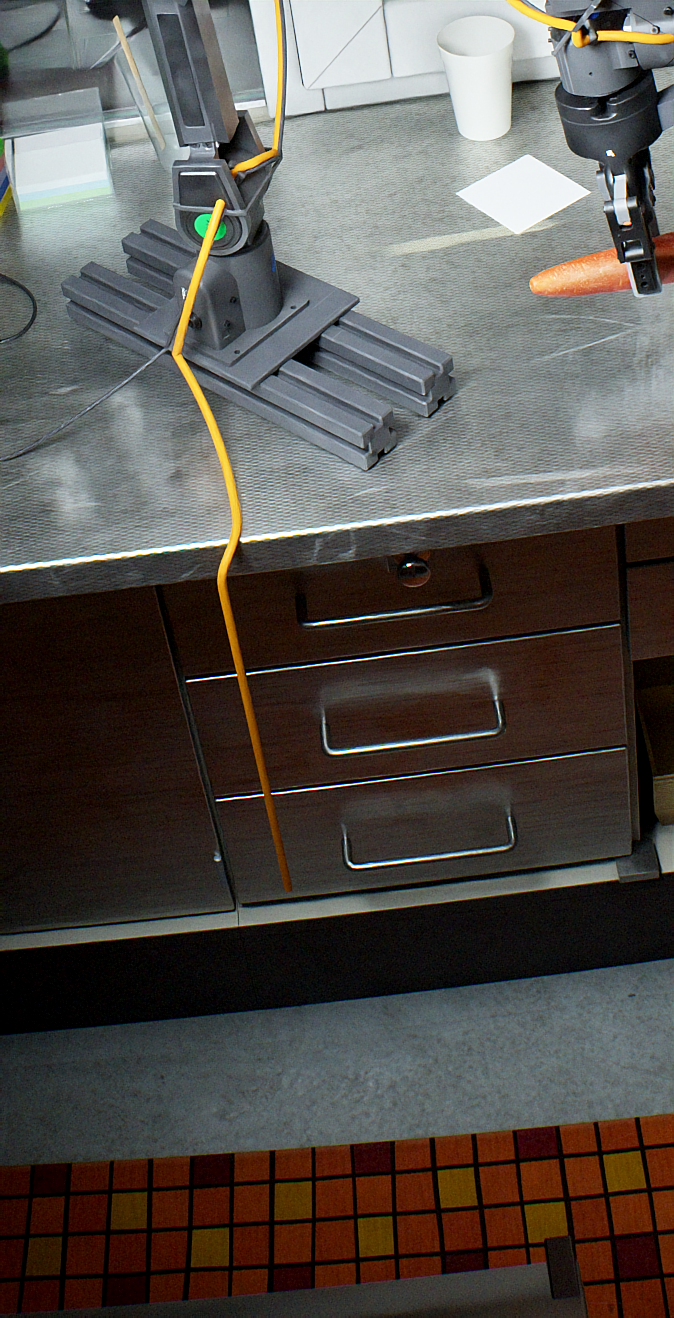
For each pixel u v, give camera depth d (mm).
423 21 2019
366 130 2061
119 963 2046
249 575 1775
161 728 1879
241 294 1721
